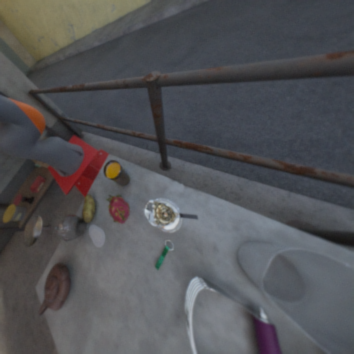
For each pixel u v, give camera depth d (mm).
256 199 662
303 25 1040
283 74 216
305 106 766
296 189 618
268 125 803
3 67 955
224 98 1034
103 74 2432
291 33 1053
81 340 325
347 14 925
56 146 634
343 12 945
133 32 2860
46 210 1310
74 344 327
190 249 318
